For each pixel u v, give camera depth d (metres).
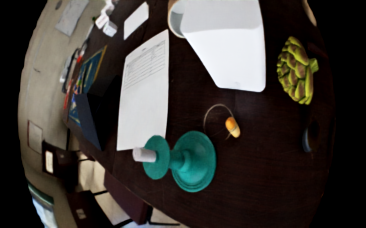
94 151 0.529
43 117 2.301
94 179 1.877
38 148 2.037
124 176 0.391
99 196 1.726
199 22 0.157
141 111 0.401
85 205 0.623
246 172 0.225
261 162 0.213
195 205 0.263
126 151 0.405
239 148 0.243
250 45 0.140
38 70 1.863
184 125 0.317
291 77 0.149
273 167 0.197
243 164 0.232
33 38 0.930
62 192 2.396
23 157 0.962
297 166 0.164
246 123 0.245
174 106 0.343
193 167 0.252
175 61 0.372
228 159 0.250
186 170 0.247
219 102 0.284
